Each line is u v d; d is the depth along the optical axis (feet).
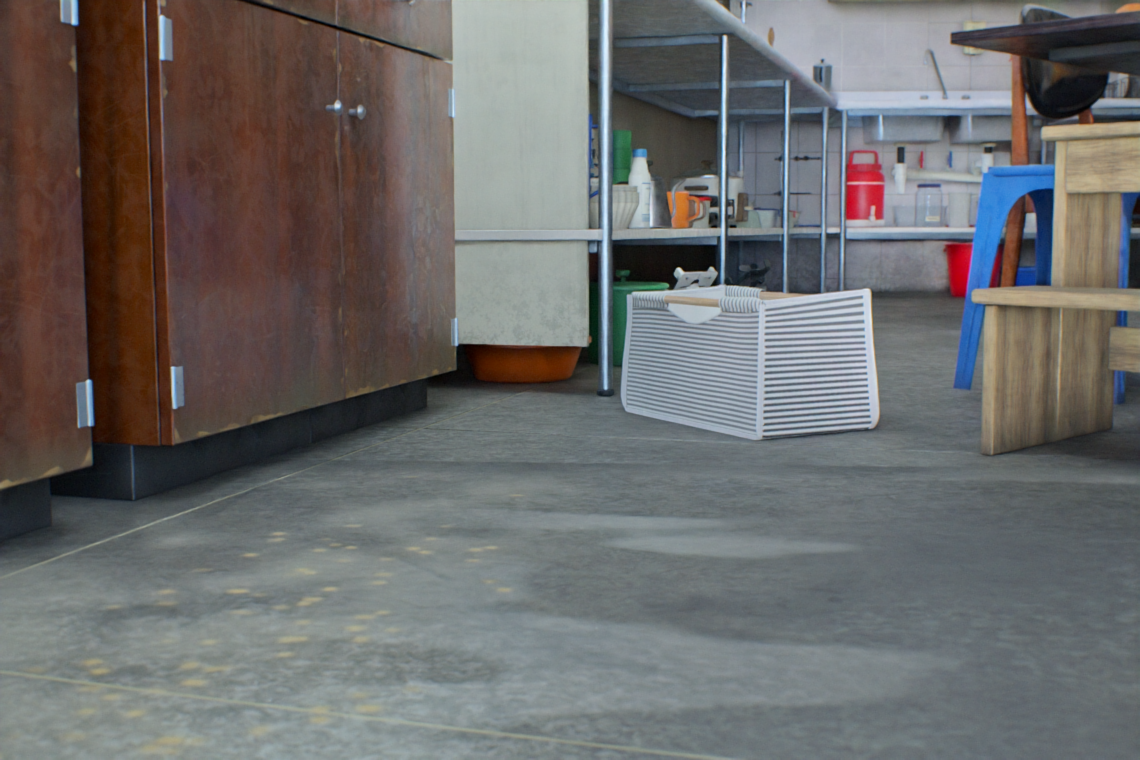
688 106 19.279
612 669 3.278
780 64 14.381
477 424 7.383
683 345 7.377
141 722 2.923
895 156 21.799
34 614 3.746
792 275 22.166
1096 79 10.577
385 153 6.983
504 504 5.245
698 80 15.855
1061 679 3.177
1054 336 6.594
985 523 4.866
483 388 9.036
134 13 5.071
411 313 7.365
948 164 21.521
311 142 6.219
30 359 4.456
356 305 6.720
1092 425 6.943
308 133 6.188
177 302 5.228
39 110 4.454
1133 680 3.163
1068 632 3.547
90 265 5.256
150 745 2.792
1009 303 6.138
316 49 6.232
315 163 6.263
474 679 3.208
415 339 7.428
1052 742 2.787
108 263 5.230
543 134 8.414
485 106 8.508
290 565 4.301
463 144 8.582
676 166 19.266
